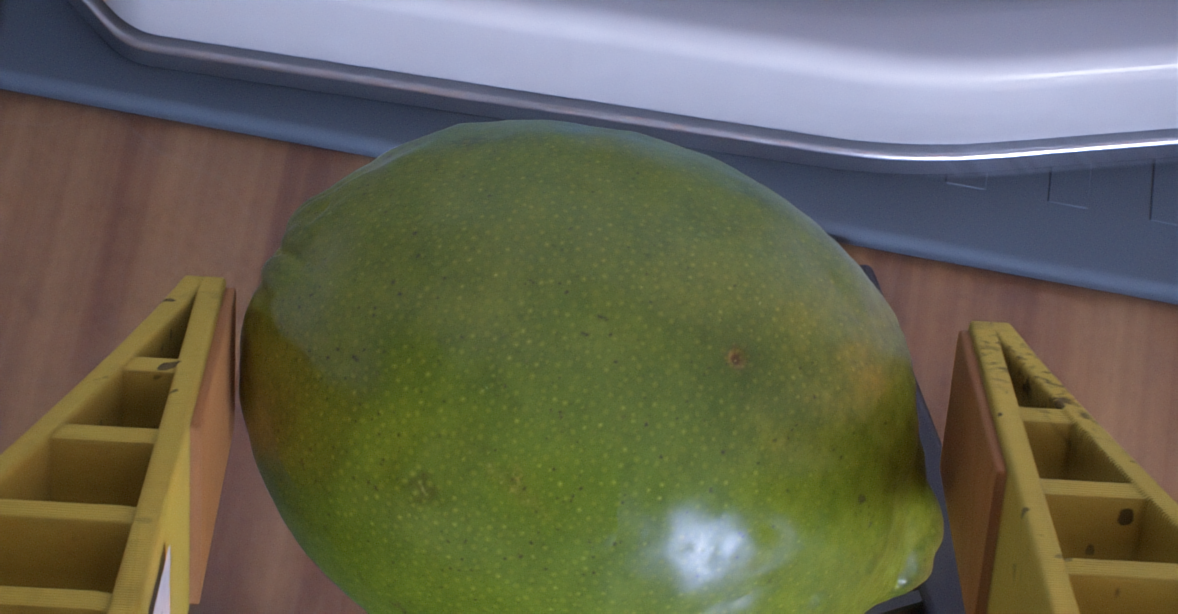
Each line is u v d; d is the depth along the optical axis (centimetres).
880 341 28.9
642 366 27.5
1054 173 43.6
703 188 28.8
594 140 29.1
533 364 27.4
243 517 40.6
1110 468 27.3
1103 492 26.7
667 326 27.6
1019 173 43.5
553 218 27.9
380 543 28.2
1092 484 26.8
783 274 28.3
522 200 28.1
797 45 40.5
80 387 27.2
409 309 27.7
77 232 41.8
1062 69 40.9
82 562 25.3
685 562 27.7
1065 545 26.9
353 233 28.5
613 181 28.5
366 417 27.7
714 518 27.6
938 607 40.8
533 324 27.5
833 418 28.1
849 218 42.9
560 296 27.6
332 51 41.5
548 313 27.5
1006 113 41.7
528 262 27.7
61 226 41.8
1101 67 41.0
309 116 42.4
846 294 28.9
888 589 29.7
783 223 29.0
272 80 42.3
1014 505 26.6
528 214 28.0
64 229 41.8
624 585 27.7
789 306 28.1
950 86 40.8
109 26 41.9
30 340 41.1
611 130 30.0
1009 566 26.7
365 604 29.2
